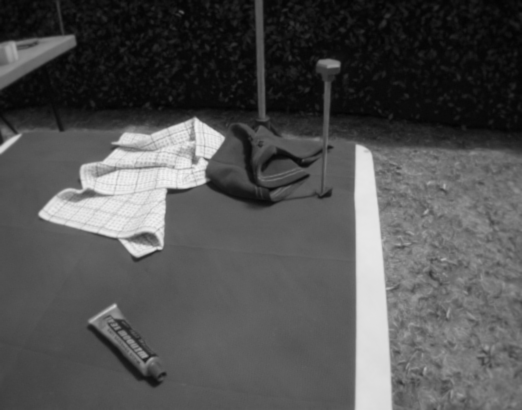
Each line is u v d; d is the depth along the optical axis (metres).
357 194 0.633
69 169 0.720
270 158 0.651
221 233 0.565
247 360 0.403
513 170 2.097
